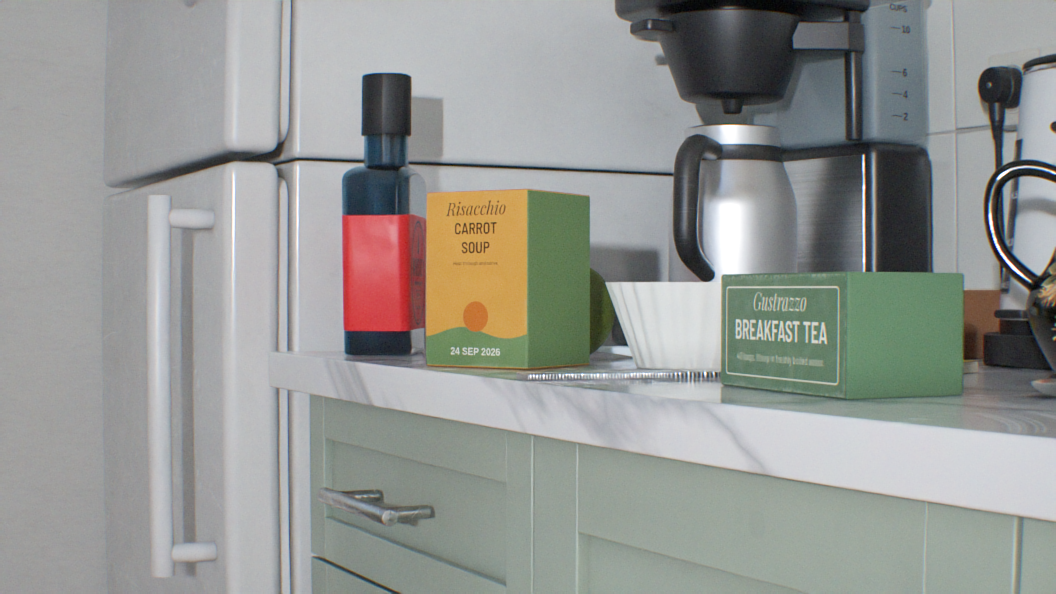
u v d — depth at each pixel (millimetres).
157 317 1366
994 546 609
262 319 1376
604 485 892
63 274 2022
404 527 1174
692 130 1372
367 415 1219
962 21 1426
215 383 1390
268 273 1378
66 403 2024
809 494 721
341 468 1294
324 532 1311
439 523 1116
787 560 736
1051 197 1038
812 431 669
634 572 877
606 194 1537
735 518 775
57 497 2018
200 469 1440
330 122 1404
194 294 1454
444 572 1090
